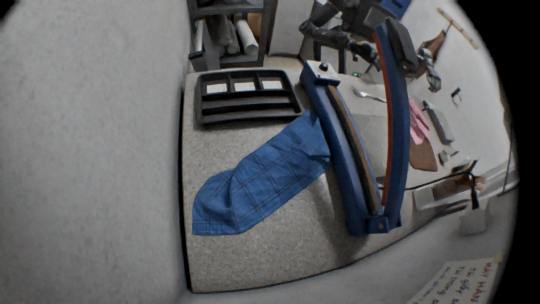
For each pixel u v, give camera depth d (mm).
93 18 69
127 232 151
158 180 255
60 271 57
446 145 377
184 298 242
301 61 1689
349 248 282
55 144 68
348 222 283
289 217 304
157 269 198
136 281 143
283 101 380
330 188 319
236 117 338
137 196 184
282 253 285
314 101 354
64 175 78
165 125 304
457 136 558
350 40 419
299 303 180
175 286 243
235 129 358
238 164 320
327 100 327
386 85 166
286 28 1280
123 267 129
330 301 160
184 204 311
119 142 153
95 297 80
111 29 102
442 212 285
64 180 77
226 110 364
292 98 373
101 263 101
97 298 81
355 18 473
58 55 51
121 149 157
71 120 82
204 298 242
